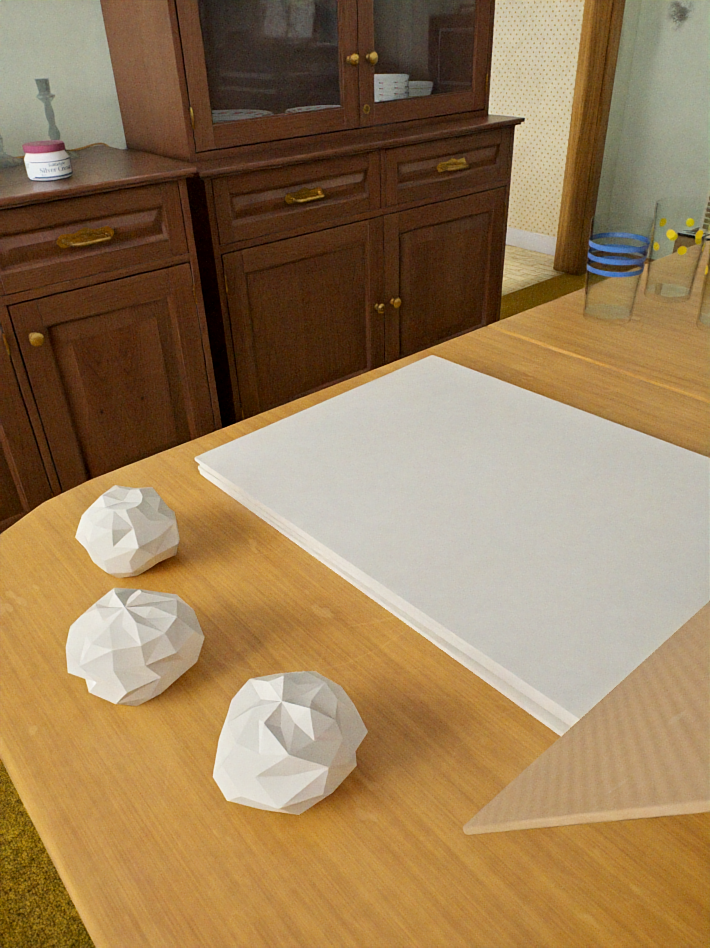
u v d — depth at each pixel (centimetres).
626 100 319.8
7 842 116.4
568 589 48.5
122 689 41.9
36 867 112.9
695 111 299.9
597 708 29.3
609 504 56.6
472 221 223.4
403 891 34.4
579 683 41.8
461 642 45.2
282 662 46.7
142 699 43.9
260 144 176.5
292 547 56.7
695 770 18.0
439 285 224.6
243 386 190.9
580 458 62.4
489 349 88.1
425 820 37.4
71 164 158.4
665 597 47.6
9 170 154.4
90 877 35.4
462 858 35.6
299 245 184.8
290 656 47.1
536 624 45.9
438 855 35.8
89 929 33.7
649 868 35.0
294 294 190.0
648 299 101.0
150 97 169.7
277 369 196.2
